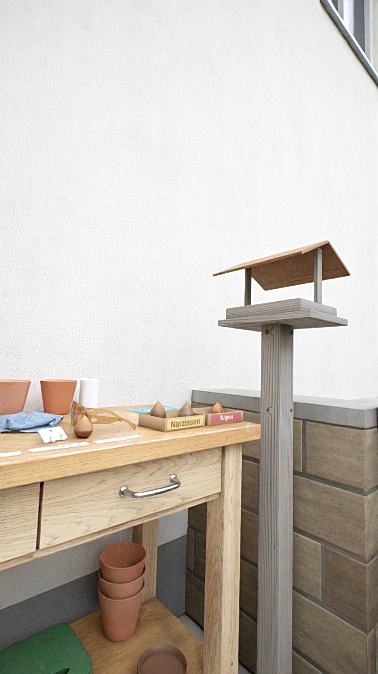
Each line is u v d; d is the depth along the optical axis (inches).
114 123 48.50
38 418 28.68
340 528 35.80
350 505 35.23
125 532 46.79
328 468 37.29
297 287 79.28
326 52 94.96
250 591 43.83
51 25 43.02
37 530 22.61
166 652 34.34
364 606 33.43
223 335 61.71
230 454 33.90
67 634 36.09
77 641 35.23
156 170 53.16
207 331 59.04
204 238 59.57
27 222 40.04
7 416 32.31
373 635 33.71
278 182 75.92
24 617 37.92
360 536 34.24
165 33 55.66
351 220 101.07
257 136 71.39
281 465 36.27
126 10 50.74
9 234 38.69
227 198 64.13
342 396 92.10
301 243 81.36
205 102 61.27
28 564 38.48
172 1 57.00
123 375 47.66
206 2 62.68
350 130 103.56
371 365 106.24
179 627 38.94
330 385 87.86
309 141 86.18
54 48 43.15
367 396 103.14
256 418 45.31
